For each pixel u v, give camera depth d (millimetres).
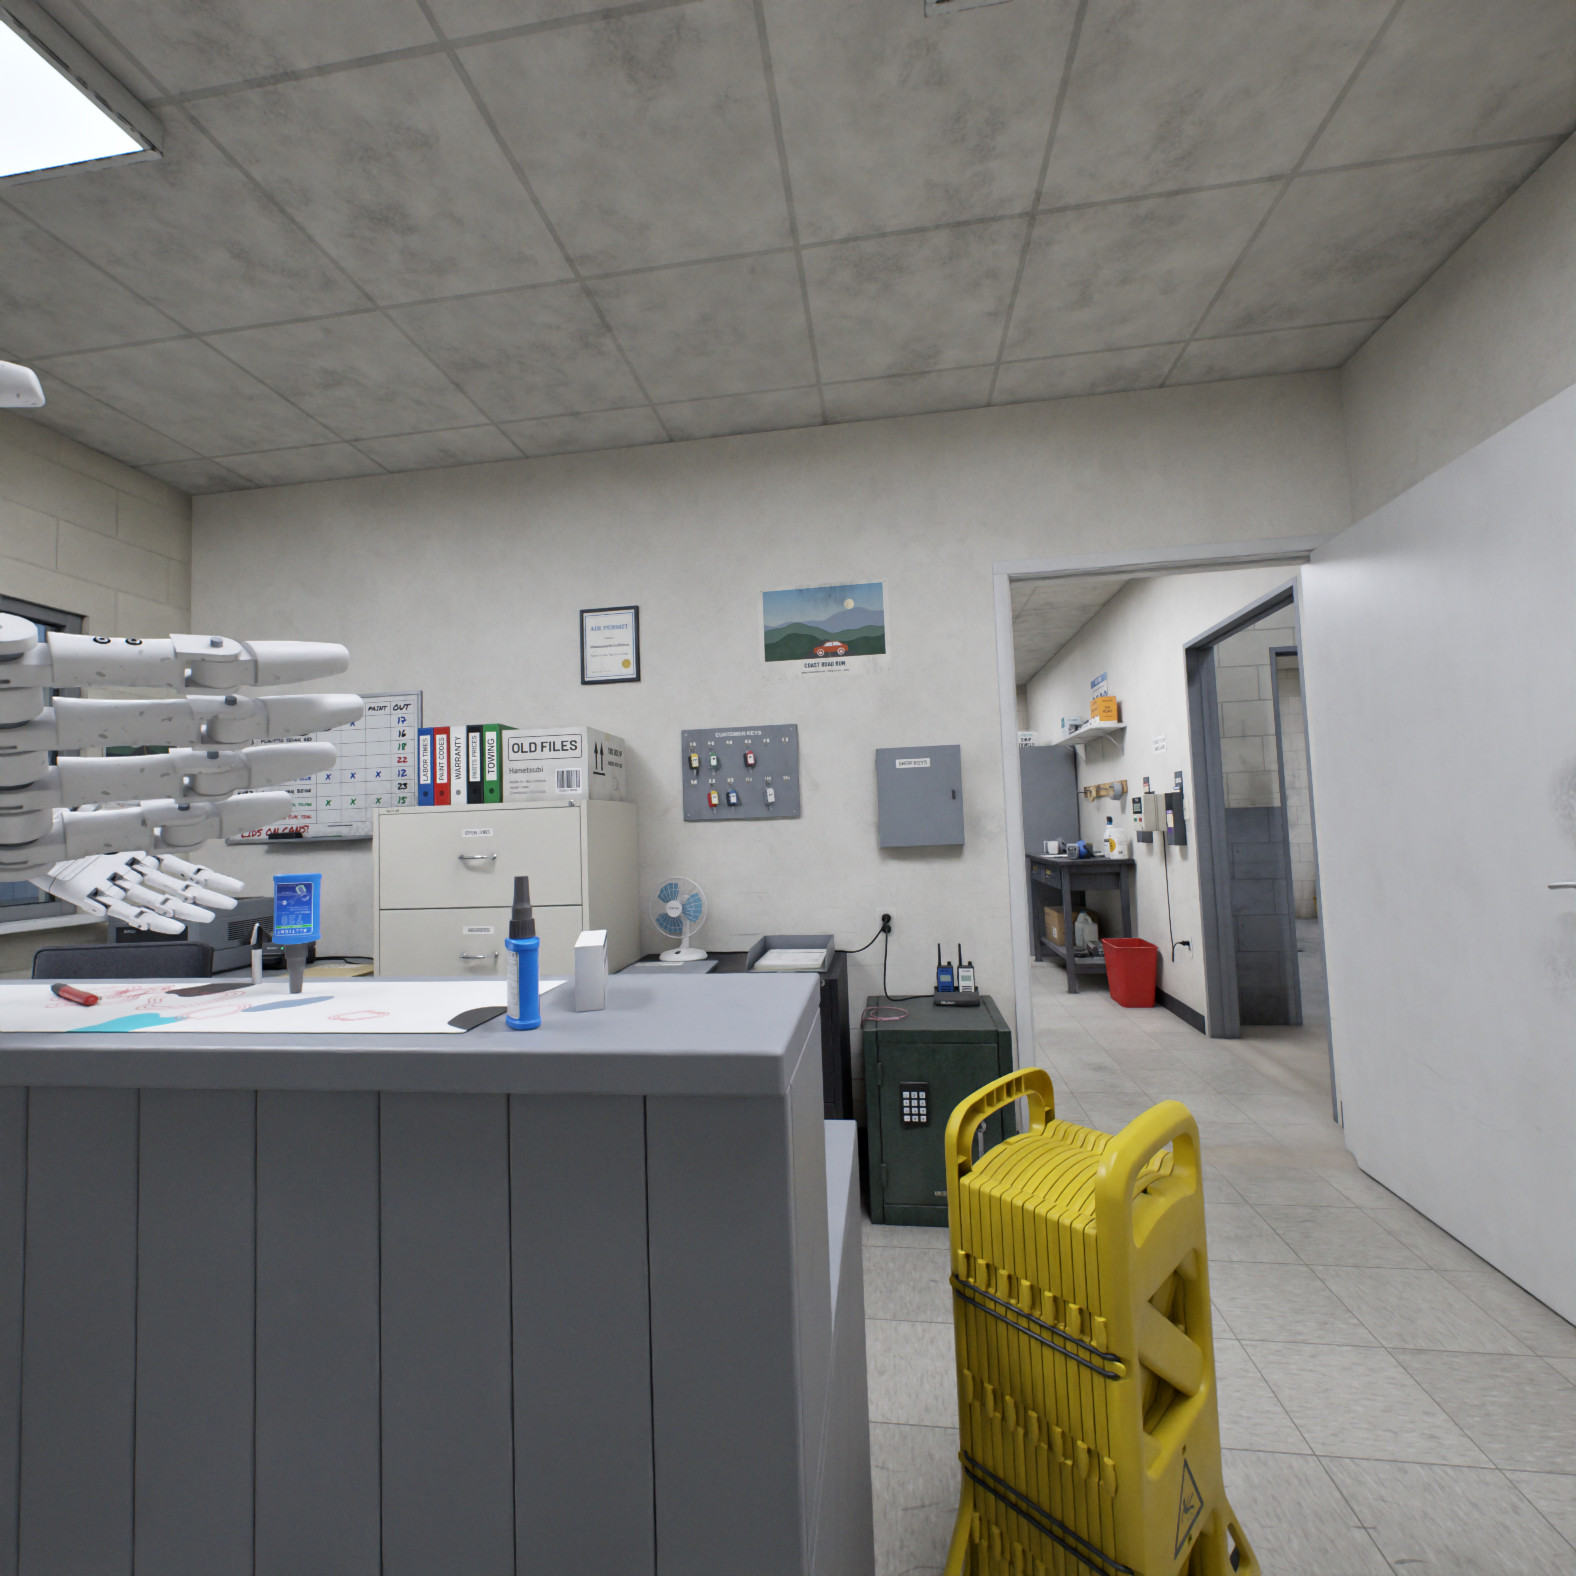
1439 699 1959
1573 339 1694
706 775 2762
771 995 600
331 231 1819
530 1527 470
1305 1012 4250
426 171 1665
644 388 2511
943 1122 2160
